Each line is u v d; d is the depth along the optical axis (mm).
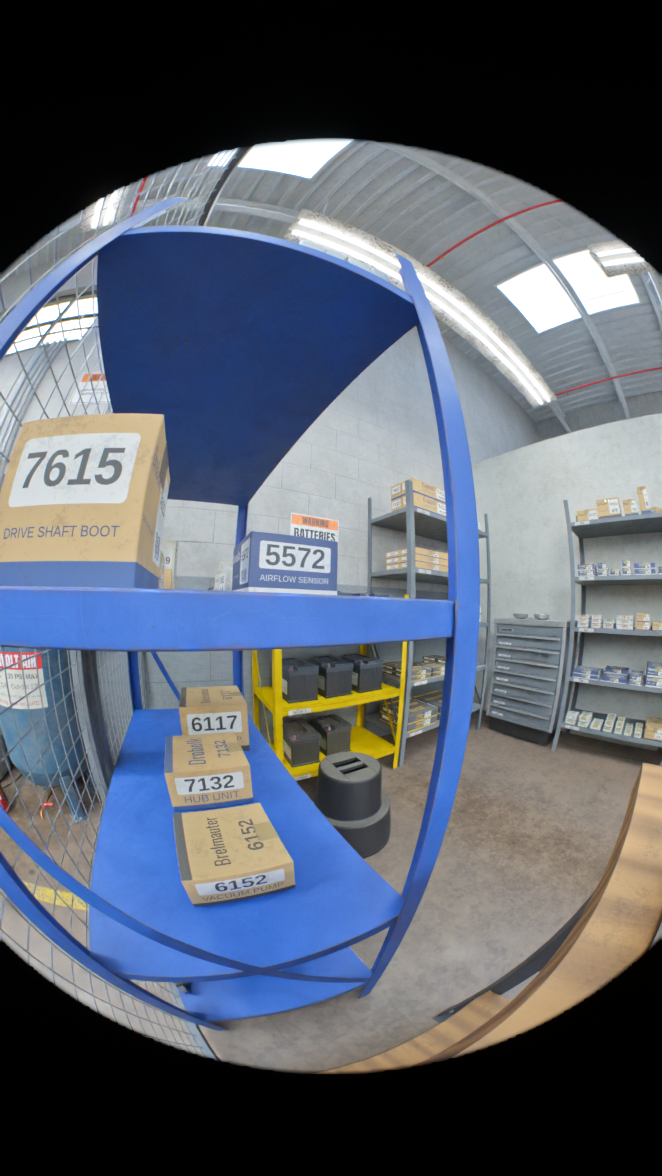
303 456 1831
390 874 792
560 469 1854
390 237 1186
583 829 713
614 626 1351
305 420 530
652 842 55
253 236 109
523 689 1867
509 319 2065
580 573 1510
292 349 321
